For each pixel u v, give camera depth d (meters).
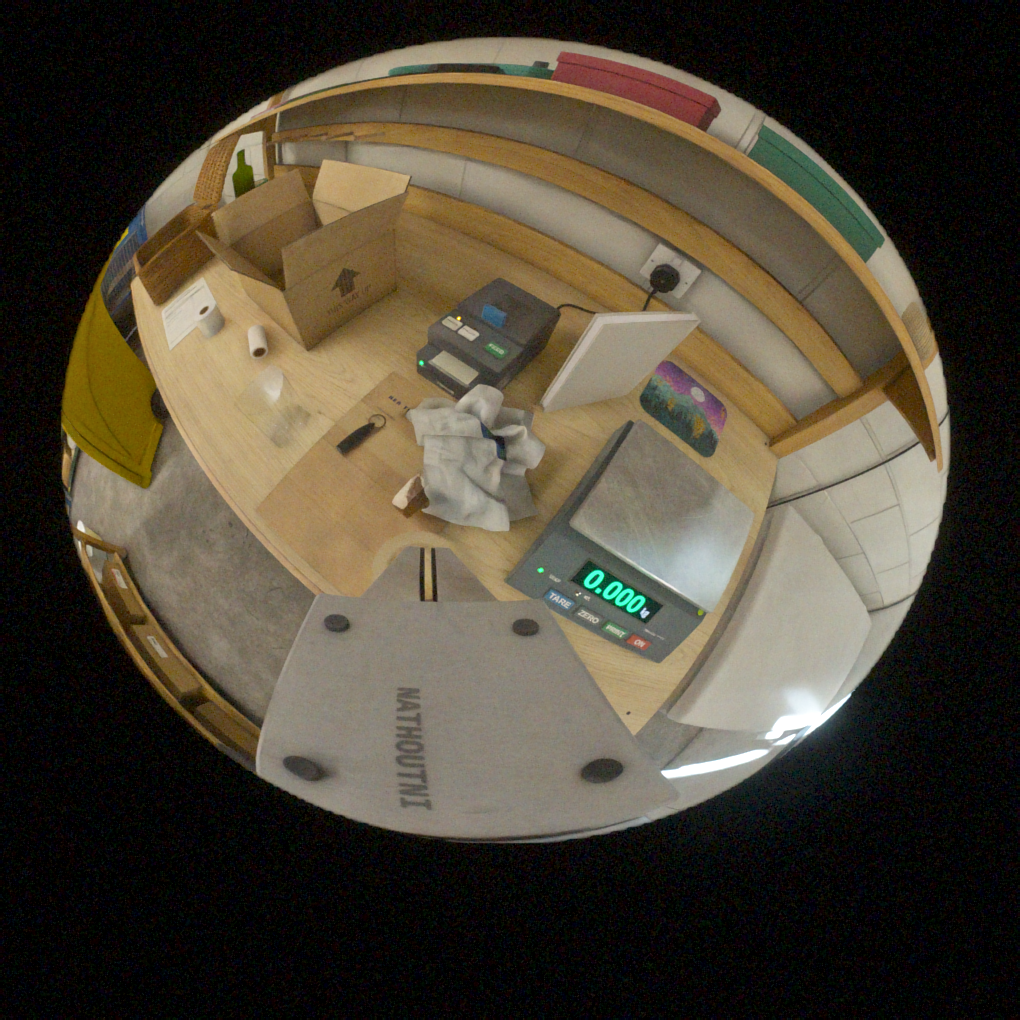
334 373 0.485
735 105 0.115
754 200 0.294
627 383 0.507
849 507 0.559
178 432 1.170
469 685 0.051
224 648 0.857
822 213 0.133
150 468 1.055
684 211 0.376
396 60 0.197
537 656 0.062
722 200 0.335
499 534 0.442
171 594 0.863
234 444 0.411
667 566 0.377
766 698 0.401
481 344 0.430
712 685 0.419
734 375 0.562
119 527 0.851
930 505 0.240
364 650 0.057
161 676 0.383
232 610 0.955
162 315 0.455
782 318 0.399
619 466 0.416
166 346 0.436
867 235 0.095
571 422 0.523
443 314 0.561
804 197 0.136
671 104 0.132
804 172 0.104
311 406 0.459
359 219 0.329
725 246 0.375
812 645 0.468
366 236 0.387
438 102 0.369
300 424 0.446
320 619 0.065
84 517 0.670
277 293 0.365
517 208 0.581
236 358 0.461
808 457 0.592
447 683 0.051
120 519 0.872
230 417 0.424
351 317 0.521
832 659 0.447
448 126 0.434
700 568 0.383
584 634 0.405
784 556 0.550
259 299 0.460
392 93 0.347
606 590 0.383
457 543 0.428
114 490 0.909
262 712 0.754
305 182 0.708
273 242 0.467
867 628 0.504
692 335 0.561
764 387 0.534
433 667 0.056
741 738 0.702
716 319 0.537
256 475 0.404
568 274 0.622
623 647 0.379
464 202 0.587
